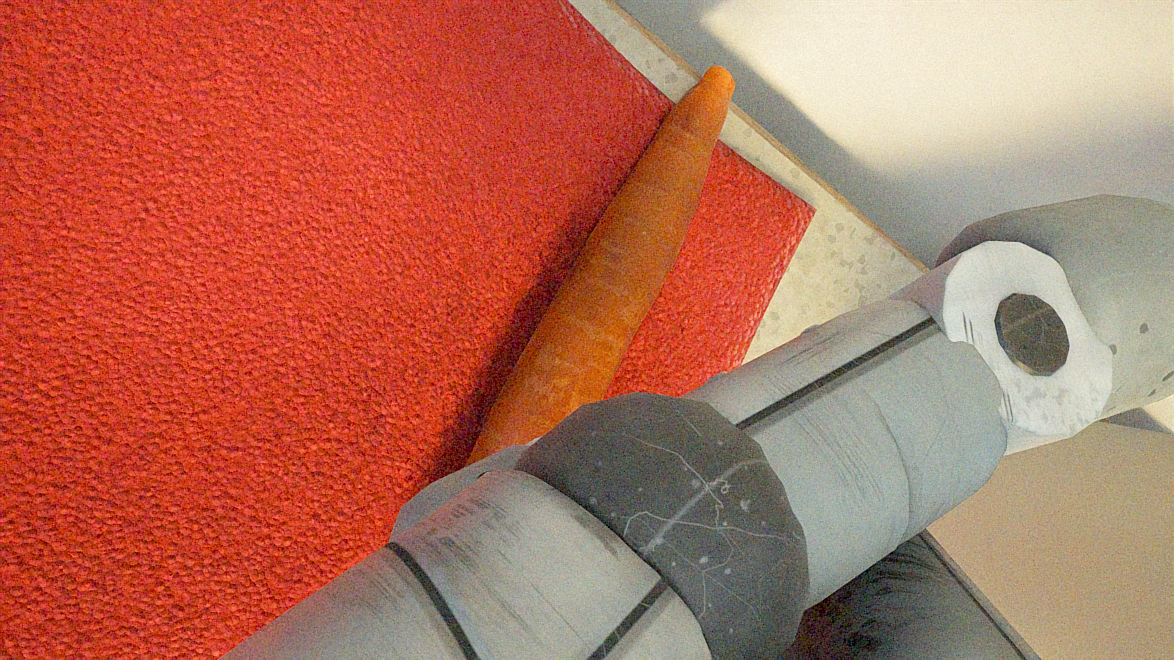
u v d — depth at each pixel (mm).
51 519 186
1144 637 160
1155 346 91
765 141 248
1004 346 84
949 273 85
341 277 204
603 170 227
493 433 204
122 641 193
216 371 196
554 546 61
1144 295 90
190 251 192
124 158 186
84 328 186
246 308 197
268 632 60
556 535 62
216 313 195
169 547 195
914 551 89
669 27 271
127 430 190
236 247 196
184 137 190
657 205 214
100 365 187
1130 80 191
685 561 64
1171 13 170
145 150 188
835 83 251
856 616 82
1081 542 179
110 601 191
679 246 219
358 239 205
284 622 60
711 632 64
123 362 189
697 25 262
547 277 224
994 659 73
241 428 199
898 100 242
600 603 59
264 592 203
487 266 217
